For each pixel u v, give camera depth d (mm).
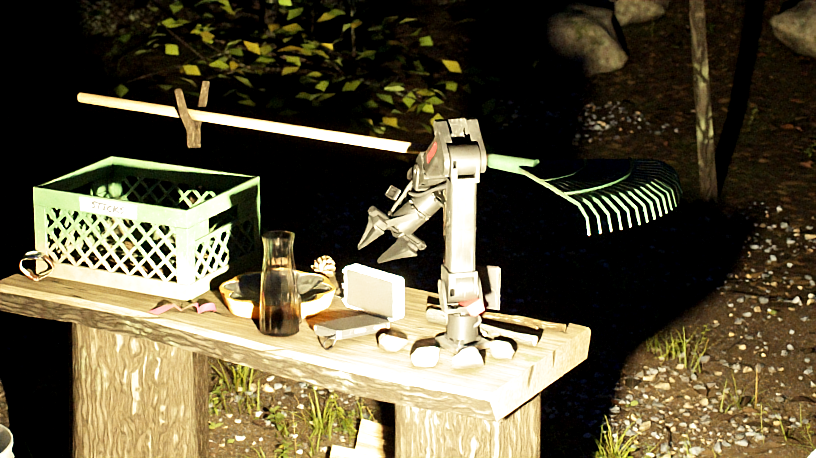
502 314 4186
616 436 5298
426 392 3875
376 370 3926
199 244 4635
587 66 9297
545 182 4216
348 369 3952
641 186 4222
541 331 4139
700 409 5488
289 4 6351
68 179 4552
